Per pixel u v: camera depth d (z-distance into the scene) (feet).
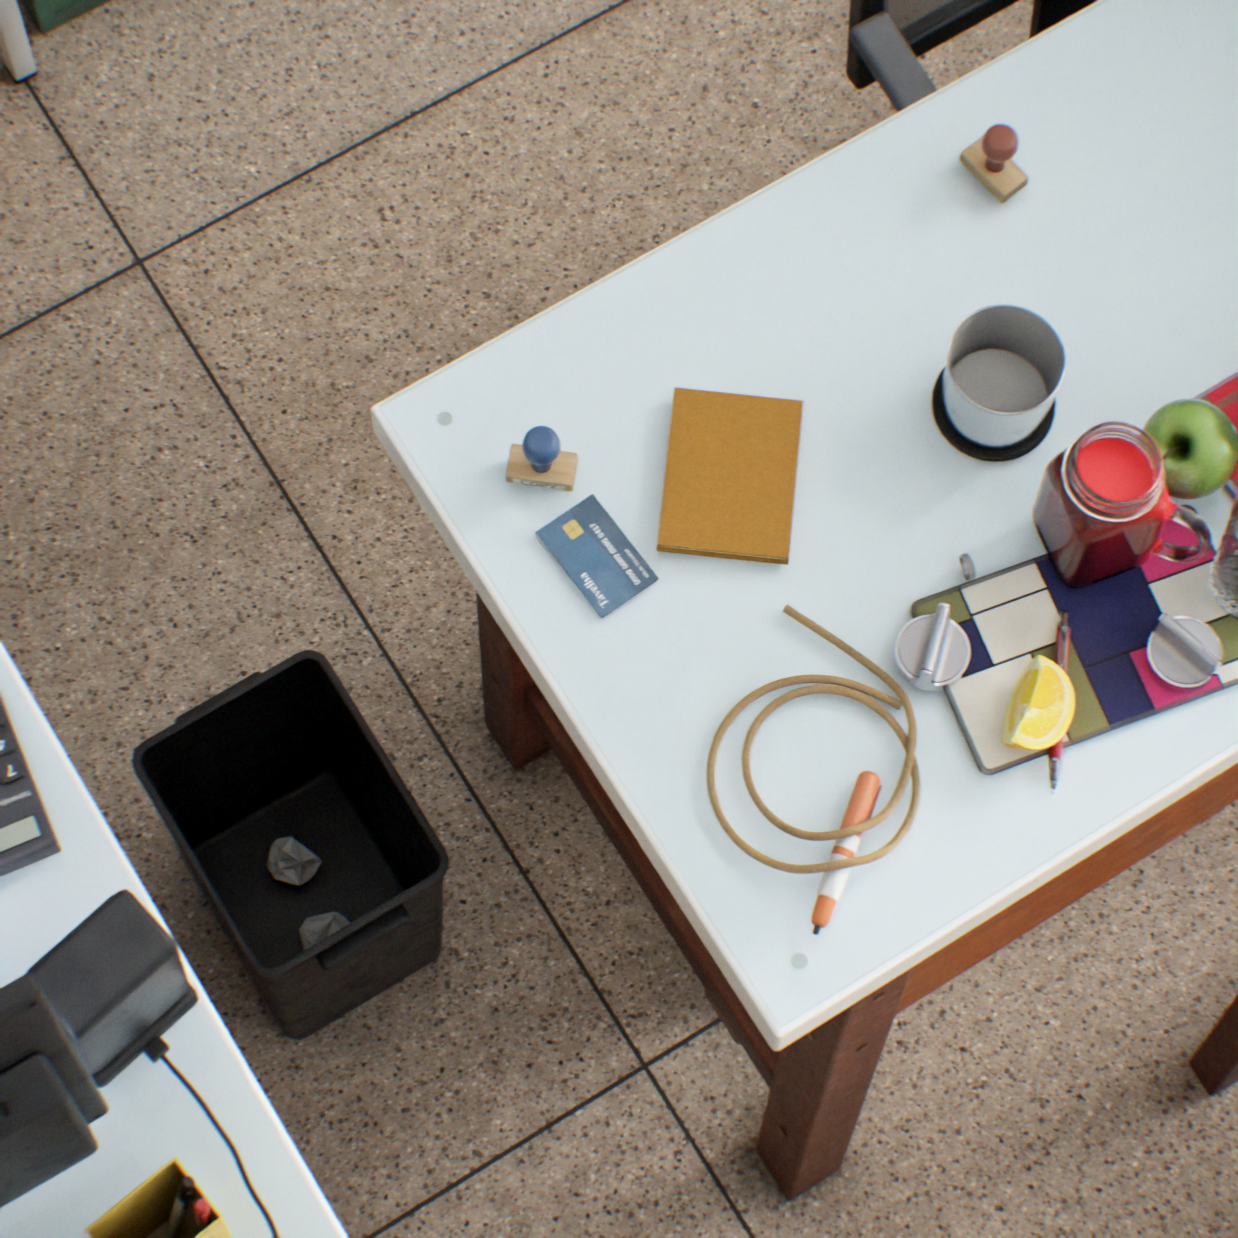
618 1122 9.864
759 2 11.374
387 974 9.840
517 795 10.254
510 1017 9.982
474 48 11.284
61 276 10.922
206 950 10.046
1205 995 10.045
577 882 10.149
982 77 8.407
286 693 9.574
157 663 10.402
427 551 10.565
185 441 10.699
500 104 11.201
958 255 8.209
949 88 8.393
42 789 7.632
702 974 9.403
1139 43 8.453
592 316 8.126
